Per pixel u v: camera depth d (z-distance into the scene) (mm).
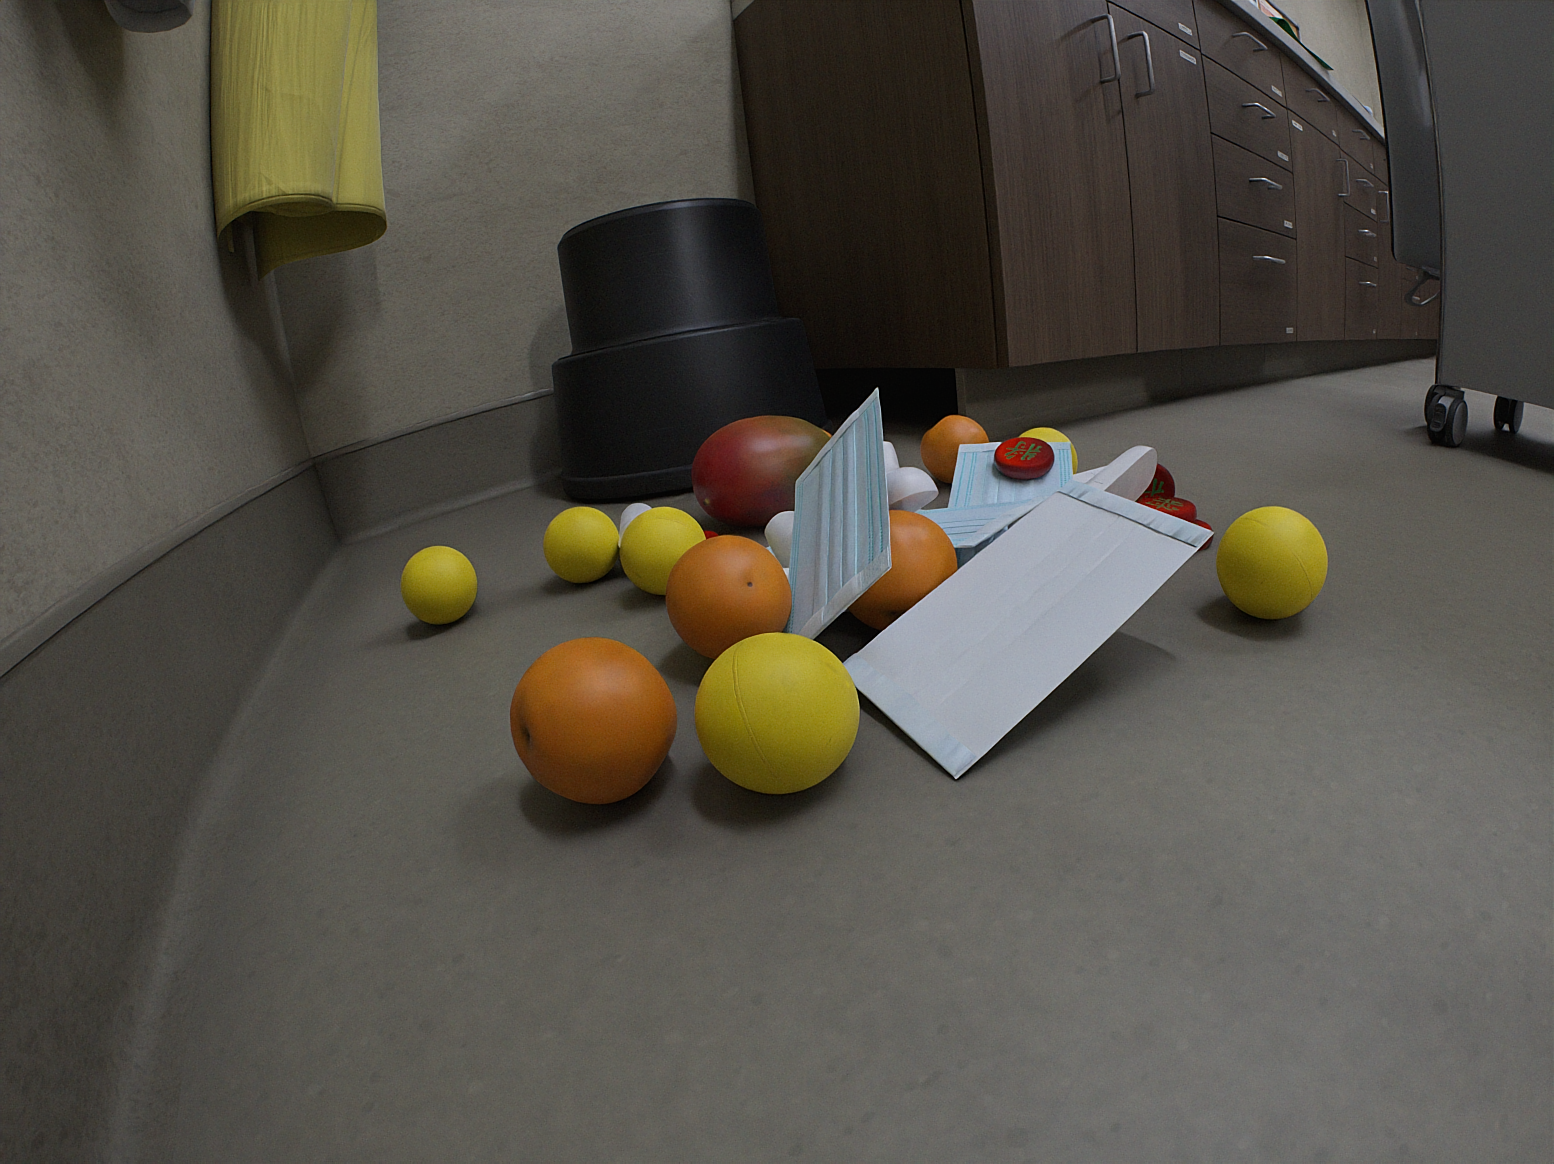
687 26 858
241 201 403
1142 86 739
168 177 287
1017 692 272
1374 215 1462
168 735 243
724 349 726
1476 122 465
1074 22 634
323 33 385
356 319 758
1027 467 488
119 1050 109
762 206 1053
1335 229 1275
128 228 233
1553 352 508
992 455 534
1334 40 2252
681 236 683
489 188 803
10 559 130
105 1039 105
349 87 482
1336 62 2307
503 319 897
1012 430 893
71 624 170
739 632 332
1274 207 1051
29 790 117
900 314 877
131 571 238
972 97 621
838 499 381
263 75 357
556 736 224
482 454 947
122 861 164
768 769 230
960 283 764
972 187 683
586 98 827
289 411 693
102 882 144
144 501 269
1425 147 648
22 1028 72
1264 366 1345
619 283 694
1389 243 1606
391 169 700
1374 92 2671
